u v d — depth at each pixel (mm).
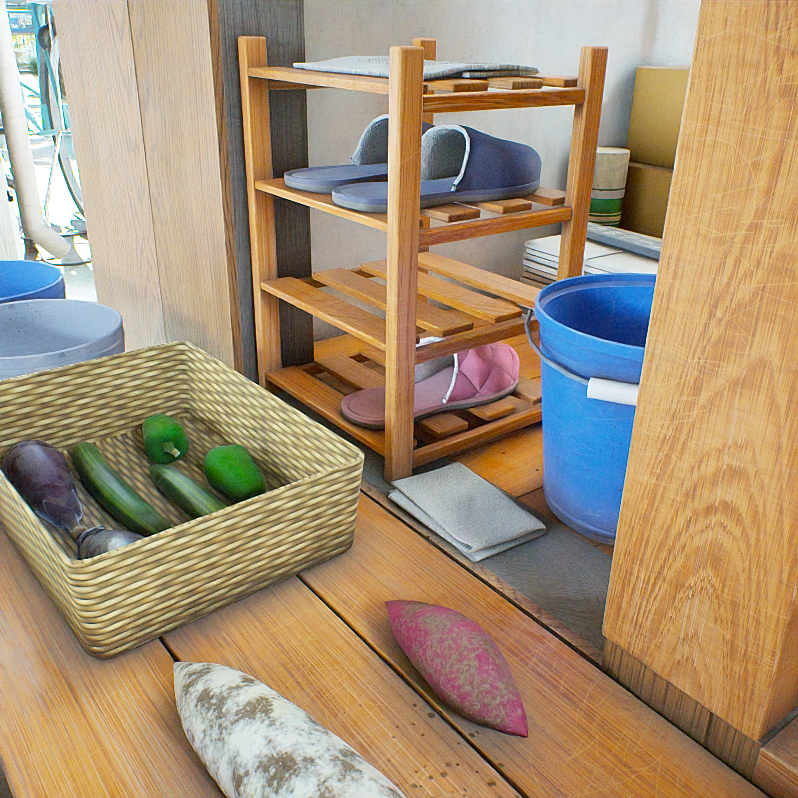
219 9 870
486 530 763
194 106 942
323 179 876
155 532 733
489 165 840
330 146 1141
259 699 506
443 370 1027
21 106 2169
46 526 769
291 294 942
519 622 665
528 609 680
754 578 490
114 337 975
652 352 508
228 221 959
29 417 864
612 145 1508
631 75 1474
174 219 1068
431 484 837
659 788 525
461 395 939
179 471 819
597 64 827
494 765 541
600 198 1406
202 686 529
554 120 1393
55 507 754
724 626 516
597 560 745
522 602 688
